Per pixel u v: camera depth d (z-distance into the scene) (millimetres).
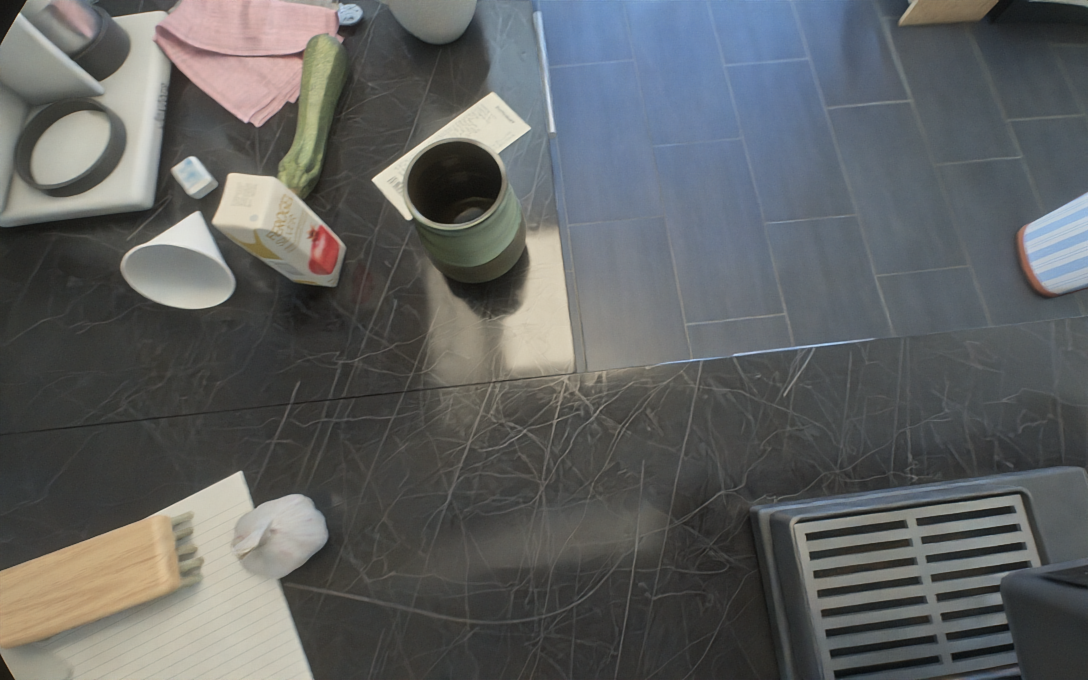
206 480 351
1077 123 1475
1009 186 1418
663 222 1392
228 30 437
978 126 1471
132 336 379
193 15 431
